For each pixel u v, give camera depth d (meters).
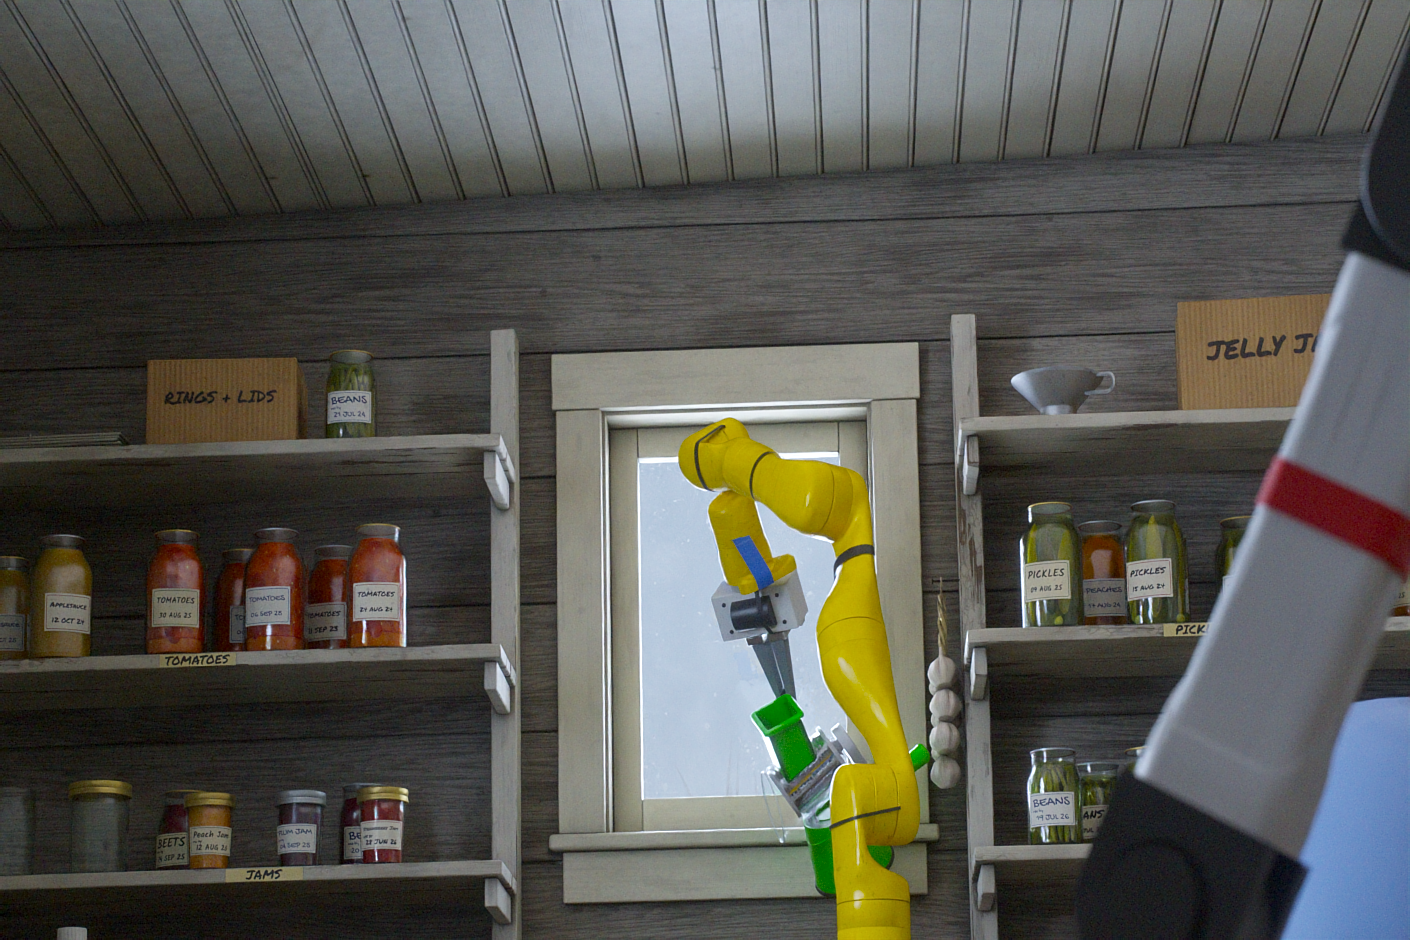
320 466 5.032
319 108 4.941
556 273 5.314
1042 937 5.063
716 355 5.252
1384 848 2.755
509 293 5.311
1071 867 4.864
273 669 4.926
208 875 4.833
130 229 5.359
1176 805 1.264
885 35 4.801
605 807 5.126
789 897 5.079
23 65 4.723
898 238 5.301
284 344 5.309
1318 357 1.287
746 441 4.718
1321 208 5.282
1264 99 5.139
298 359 5.303
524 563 5.219
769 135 5.156
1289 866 1.295
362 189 5.277
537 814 5.135
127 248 5.353
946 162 5.317
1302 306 4.943
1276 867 1.297
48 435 5.295
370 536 5.238
